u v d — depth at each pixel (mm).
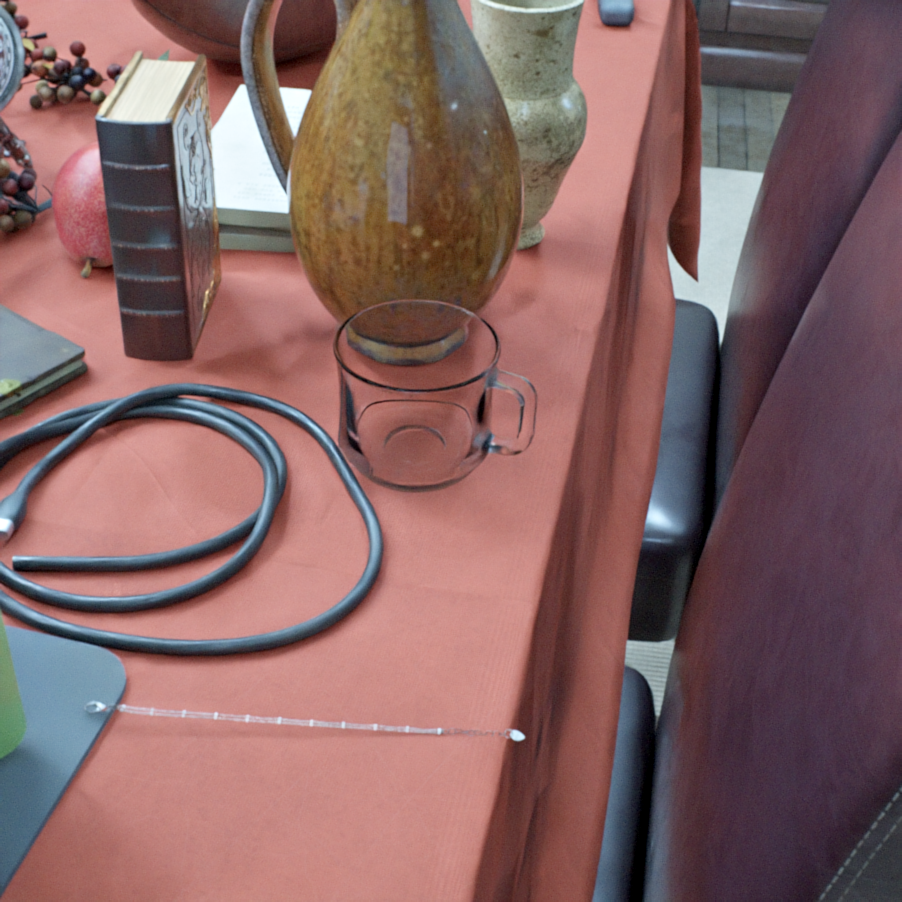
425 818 582
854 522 596
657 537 1163
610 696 1005
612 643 1046
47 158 1053
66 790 589
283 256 947
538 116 881
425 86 732
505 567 705
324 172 757
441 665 651
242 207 930
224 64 1204
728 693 707
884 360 631
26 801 579
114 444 778
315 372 839
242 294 907
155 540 716
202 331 871
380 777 599
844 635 567
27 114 1114
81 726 612
